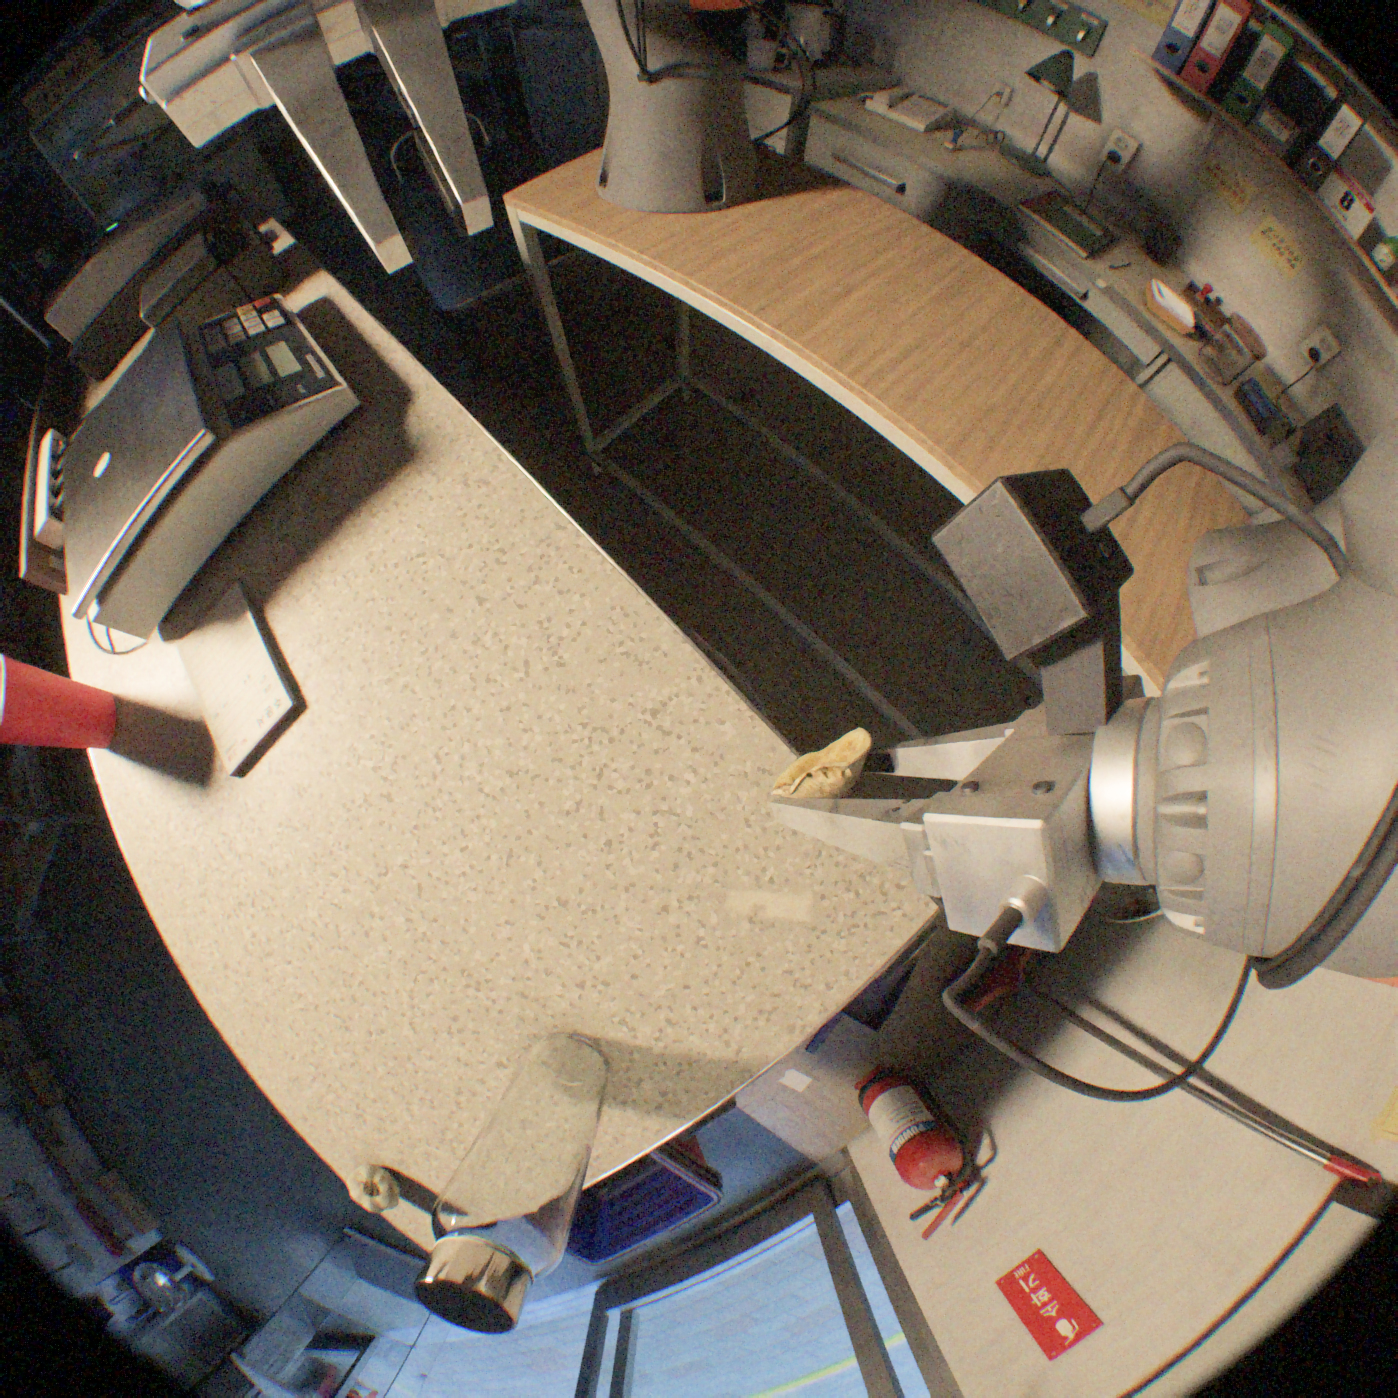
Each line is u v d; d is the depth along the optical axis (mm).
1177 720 103
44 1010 920
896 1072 1033
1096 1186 433
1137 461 471
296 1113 285
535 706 365
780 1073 1093
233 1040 297
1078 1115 618
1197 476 471
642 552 1369
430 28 55
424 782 353
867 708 1285
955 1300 385
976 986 1130
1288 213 337
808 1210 889
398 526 395
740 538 1376
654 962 329
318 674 369
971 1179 665
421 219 1095
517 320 1203
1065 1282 280
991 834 130
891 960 327
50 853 979
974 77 712
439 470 405
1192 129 389
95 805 1195
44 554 351
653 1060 313
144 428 295
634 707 365
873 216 549
